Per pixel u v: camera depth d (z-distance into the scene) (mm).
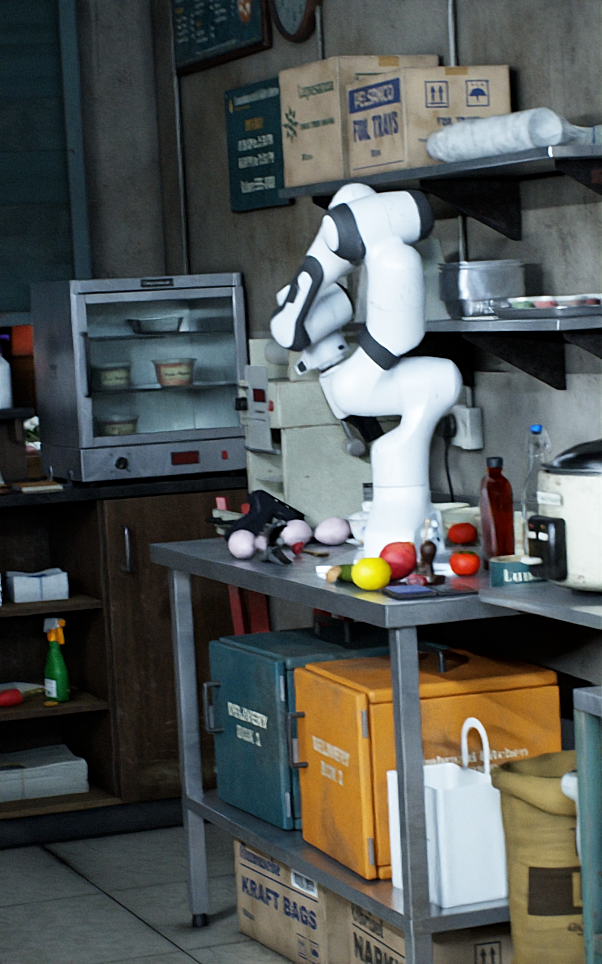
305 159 5376
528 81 4919
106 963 5237
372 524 4739
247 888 5371
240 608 5902
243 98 6416
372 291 4662
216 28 6561
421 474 4778
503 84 4923
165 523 6464
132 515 6431
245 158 6439
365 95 5054
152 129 7174
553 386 4859
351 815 4627
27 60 6980
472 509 5193
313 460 5298
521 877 4078
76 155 7010
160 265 7208
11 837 6430
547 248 4900
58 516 6795
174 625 5445
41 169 6996
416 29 5406
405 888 4310
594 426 4774
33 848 6379
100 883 5958
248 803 5204
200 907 5489
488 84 4913
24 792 6529
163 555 5375
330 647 5124
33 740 6934
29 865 6188
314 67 5290
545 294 4925
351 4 5739
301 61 6065
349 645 5138
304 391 5281
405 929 4323
